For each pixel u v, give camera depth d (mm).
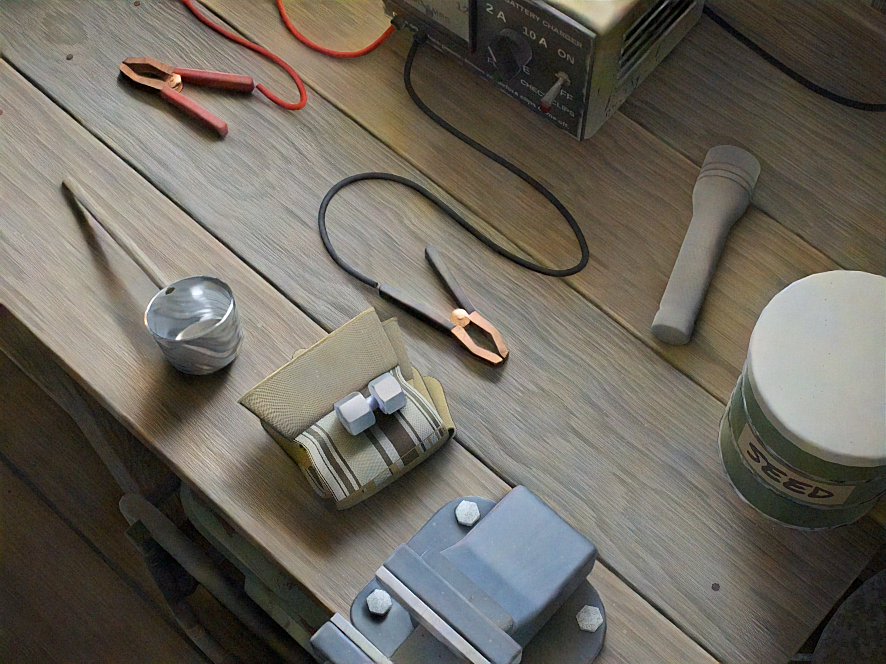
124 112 1144
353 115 1138
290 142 1127
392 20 1147
